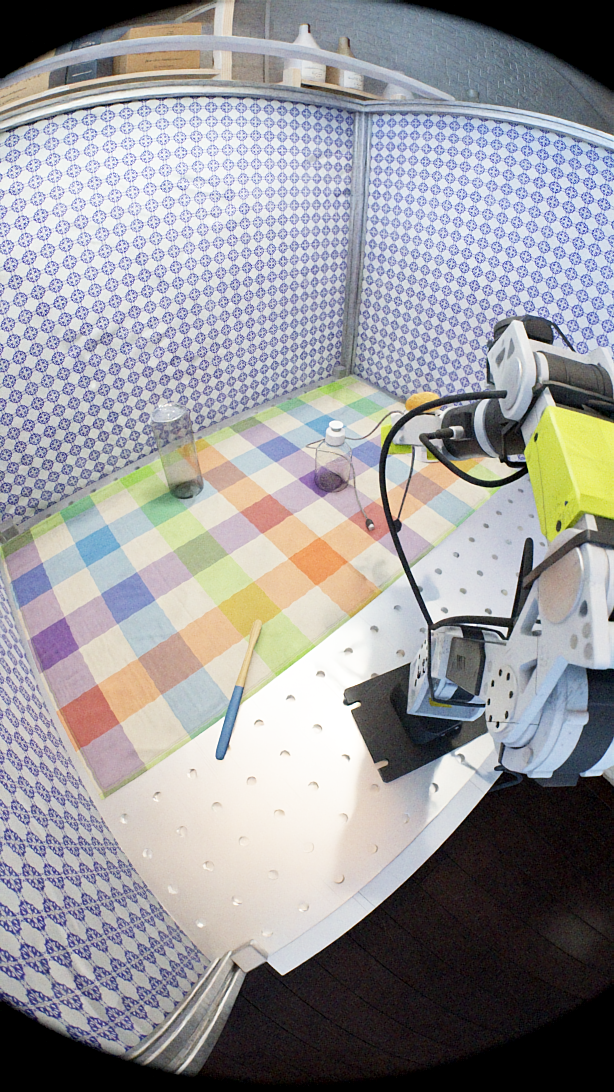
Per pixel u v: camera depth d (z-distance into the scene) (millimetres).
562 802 970
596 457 166
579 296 496
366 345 947
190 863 342
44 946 115
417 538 649
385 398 950
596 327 503
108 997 108
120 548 633
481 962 643
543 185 410
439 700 346
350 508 694
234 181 524
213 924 295
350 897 320
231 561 617
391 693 465
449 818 376
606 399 189
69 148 321
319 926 299
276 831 372
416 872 886
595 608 121
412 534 655
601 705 141
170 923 282
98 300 533
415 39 653
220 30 346
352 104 480
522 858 869
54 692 466
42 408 581
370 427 862
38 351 517
